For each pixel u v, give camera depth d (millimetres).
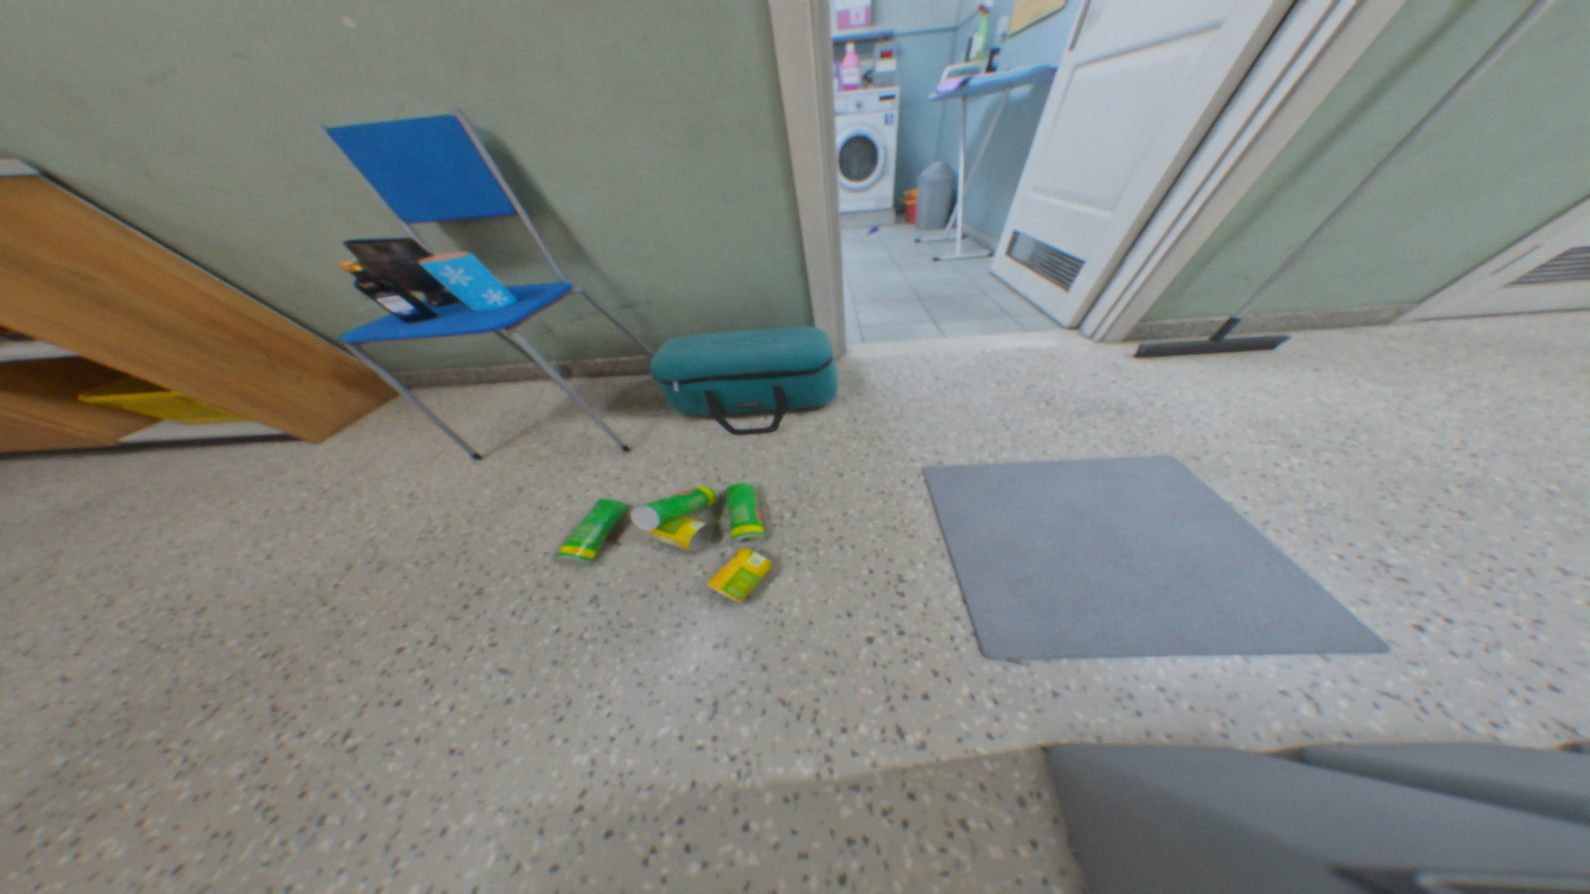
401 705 544
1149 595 579
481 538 781
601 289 1028
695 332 1171
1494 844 198
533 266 964
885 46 2241
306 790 475
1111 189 1067
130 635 667
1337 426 844
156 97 664
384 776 480
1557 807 267
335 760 498
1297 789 285
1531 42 633
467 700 542
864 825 413
